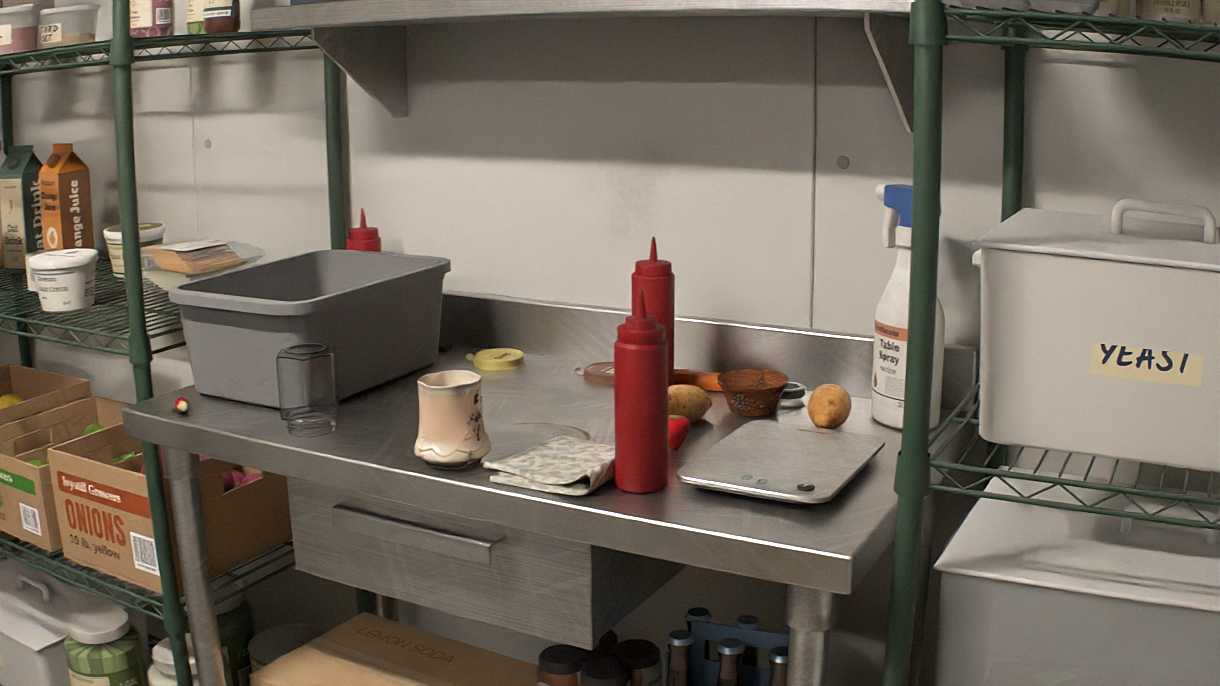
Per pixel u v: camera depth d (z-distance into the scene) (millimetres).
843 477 1246
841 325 1617
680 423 1375
